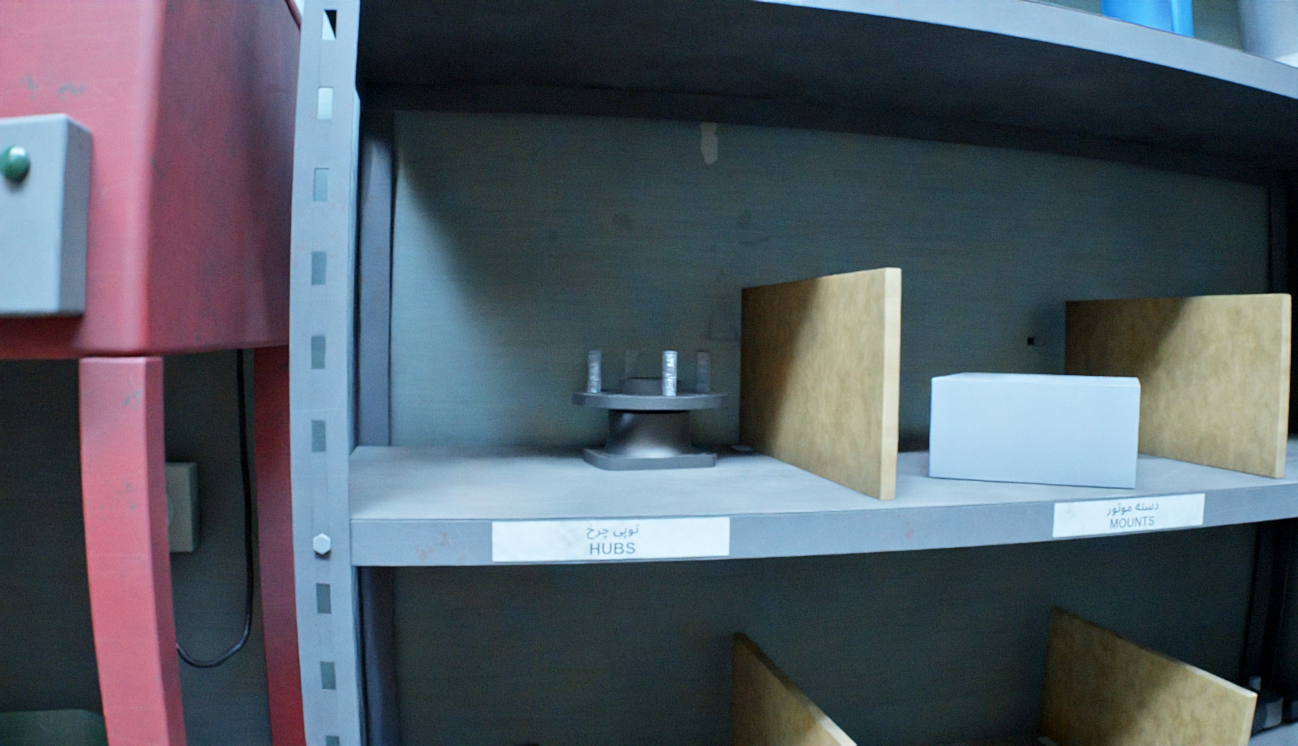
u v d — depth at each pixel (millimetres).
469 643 1030
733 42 833
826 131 1071
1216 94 863
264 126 728
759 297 984
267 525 896
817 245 1076
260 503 893
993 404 786
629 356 931
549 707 1050
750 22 774
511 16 764
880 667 1120
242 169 658
